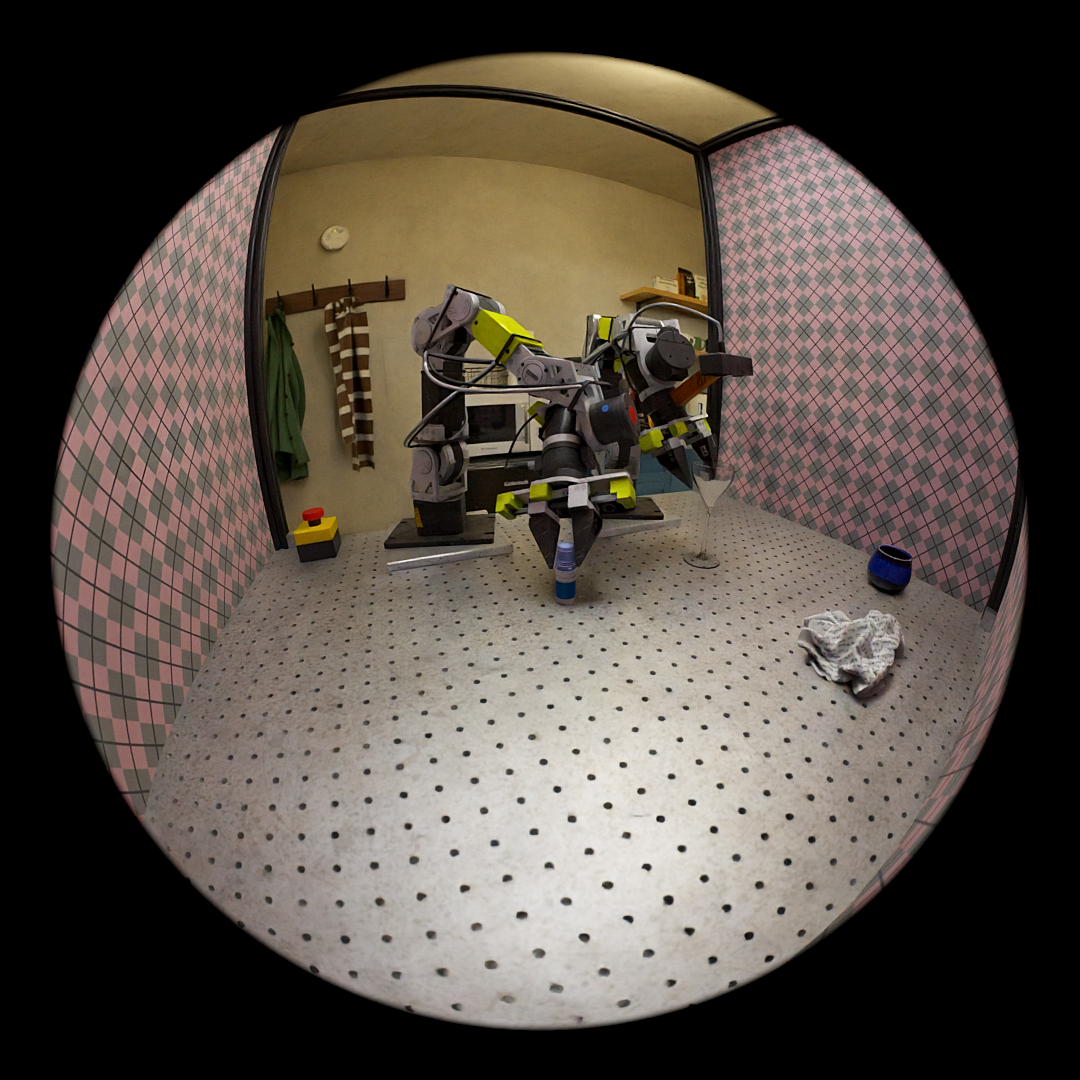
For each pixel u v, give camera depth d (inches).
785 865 5.51
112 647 6.09
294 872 5.26
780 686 11.20
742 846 6.19
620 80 23.04
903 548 18.11
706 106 25.29
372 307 54.91
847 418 20.97
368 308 54.72
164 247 6.28
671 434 20.26
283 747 8.91
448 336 18.56
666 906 5.16
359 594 18.24
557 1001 3.16
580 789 8.47
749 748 9.01
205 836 5.07
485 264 58.40
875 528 20.27
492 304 18.61
